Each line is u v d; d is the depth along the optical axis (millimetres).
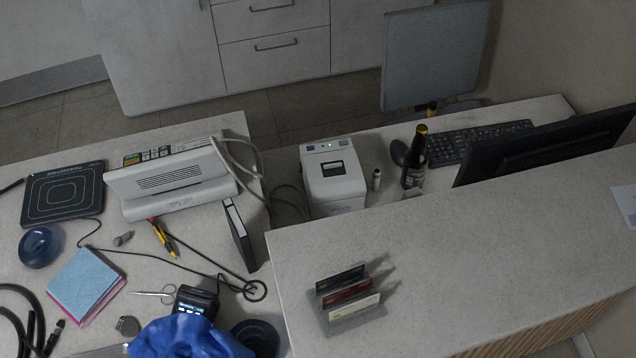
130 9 2096
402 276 851
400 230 907
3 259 1107
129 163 1228
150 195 1156
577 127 1050
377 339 783
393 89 1852
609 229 888
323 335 790
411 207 937
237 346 910
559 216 912
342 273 795
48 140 2591
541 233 891
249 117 2635
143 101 2520
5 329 994
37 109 2754
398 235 901
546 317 790
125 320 1009
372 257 875
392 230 908
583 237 881
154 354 925
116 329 1003
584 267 842
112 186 1018
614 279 823
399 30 1674
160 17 2173
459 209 931
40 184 1228
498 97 2128
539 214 917
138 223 1169
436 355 763
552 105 1606
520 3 1773
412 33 1702
